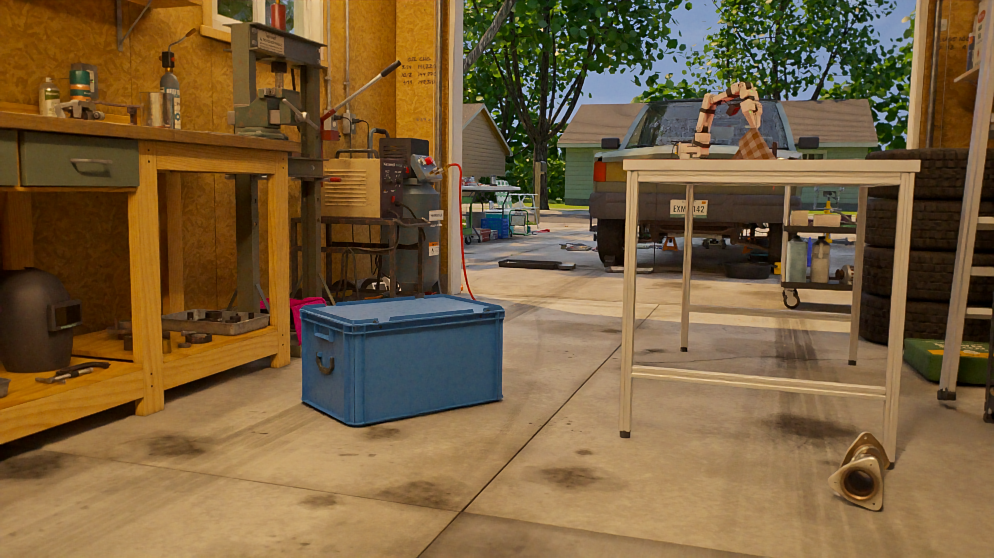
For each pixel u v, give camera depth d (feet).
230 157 9.521
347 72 15.870
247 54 11.145
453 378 8.782
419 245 14.511
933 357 10.256
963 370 10.168
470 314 8.771
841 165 6.962
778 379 7.357
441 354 8.657
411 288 15.950
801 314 11.523
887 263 12.646
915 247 12.362
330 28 15.312
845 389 7.157
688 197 11.899
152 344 8.446
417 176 15.632
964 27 14.507
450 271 18.015
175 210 11.151
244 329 10.063
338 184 13.838
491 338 9.044
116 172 7.803
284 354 10.801
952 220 12.039
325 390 8.574
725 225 22.710
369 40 16.806
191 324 10.034
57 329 7.846
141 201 8.201
